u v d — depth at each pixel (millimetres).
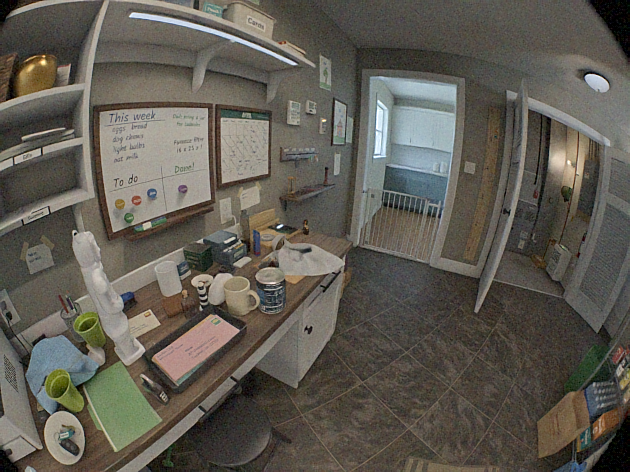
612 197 756
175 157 752
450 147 3860
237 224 1156
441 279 2209
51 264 401
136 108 549
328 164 1987
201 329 563
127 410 302
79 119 294
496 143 1668
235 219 1057
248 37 587
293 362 1045
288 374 1113
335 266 959
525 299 1726
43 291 372
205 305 657
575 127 1004
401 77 1937
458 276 2253
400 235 3324
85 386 303
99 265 361
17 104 113
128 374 390
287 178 1479
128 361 417
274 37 980
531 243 2555
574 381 537
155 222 700
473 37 1073
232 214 1122
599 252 1015
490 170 1799
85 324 436
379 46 1864
